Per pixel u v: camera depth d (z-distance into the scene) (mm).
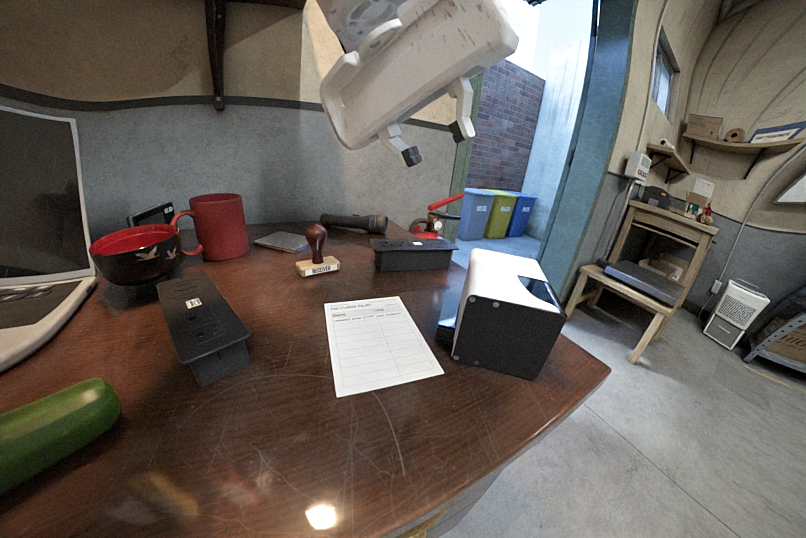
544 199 3376
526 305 202
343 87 230
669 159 1532
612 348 1423
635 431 887
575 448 841
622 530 527
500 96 2795
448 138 723
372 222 559
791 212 1214
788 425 839
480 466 155
